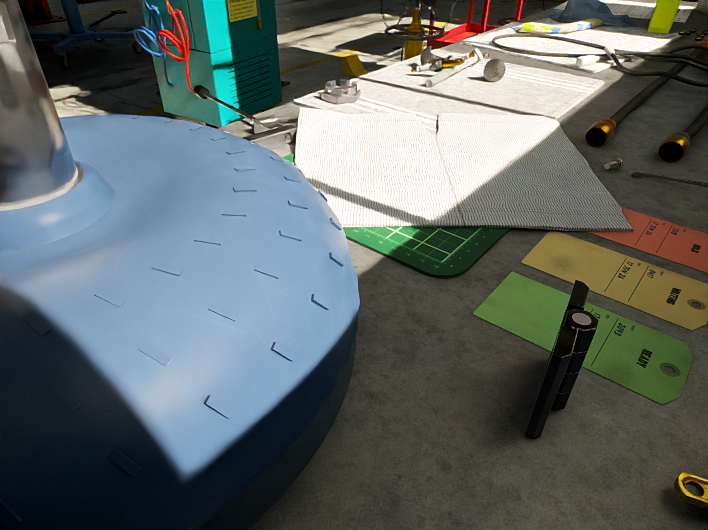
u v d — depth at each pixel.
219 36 2.408
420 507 0.227
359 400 0.274
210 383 0.163
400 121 0.590
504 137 0.554
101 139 0.270
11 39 0.180
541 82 0.728
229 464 0.168
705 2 1.164
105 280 0.169
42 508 0.139
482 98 0.669
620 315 0.332
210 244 0.191
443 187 0.461
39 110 0.194
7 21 0.177
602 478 0.239
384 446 0.252
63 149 0.209
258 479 0.180
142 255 0.179
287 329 0.187
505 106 0.645
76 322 0.157
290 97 3.420
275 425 0.181
